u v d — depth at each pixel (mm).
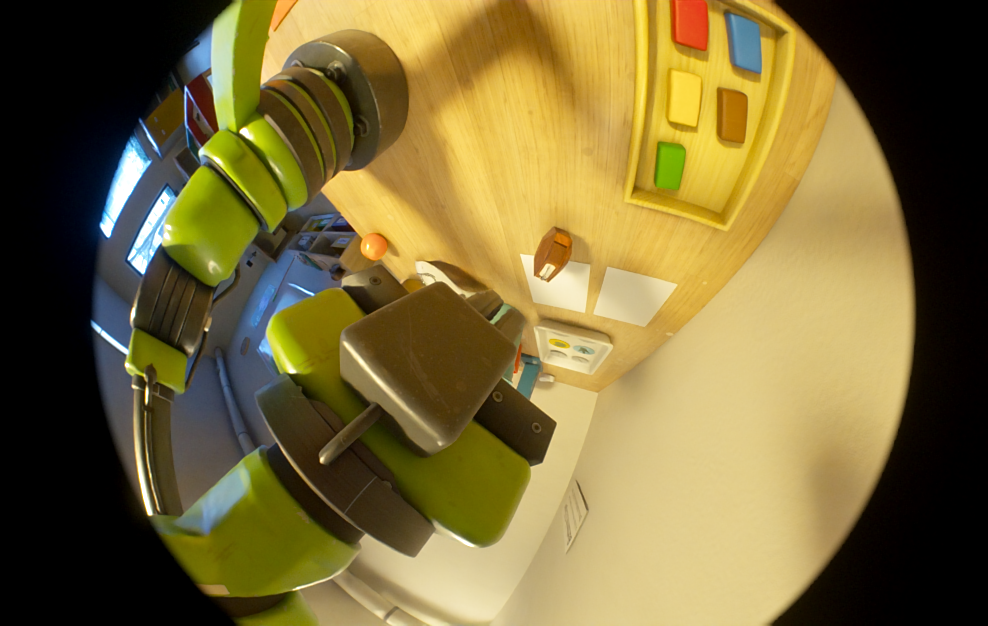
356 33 74
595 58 91
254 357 1898
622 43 71
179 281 52
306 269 2321
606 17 56
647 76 77
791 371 85
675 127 109
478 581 720
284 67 69
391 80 124
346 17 57
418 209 326
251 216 101
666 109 97
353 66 91
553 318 510
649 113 110
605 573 199
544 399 1182
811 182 51
